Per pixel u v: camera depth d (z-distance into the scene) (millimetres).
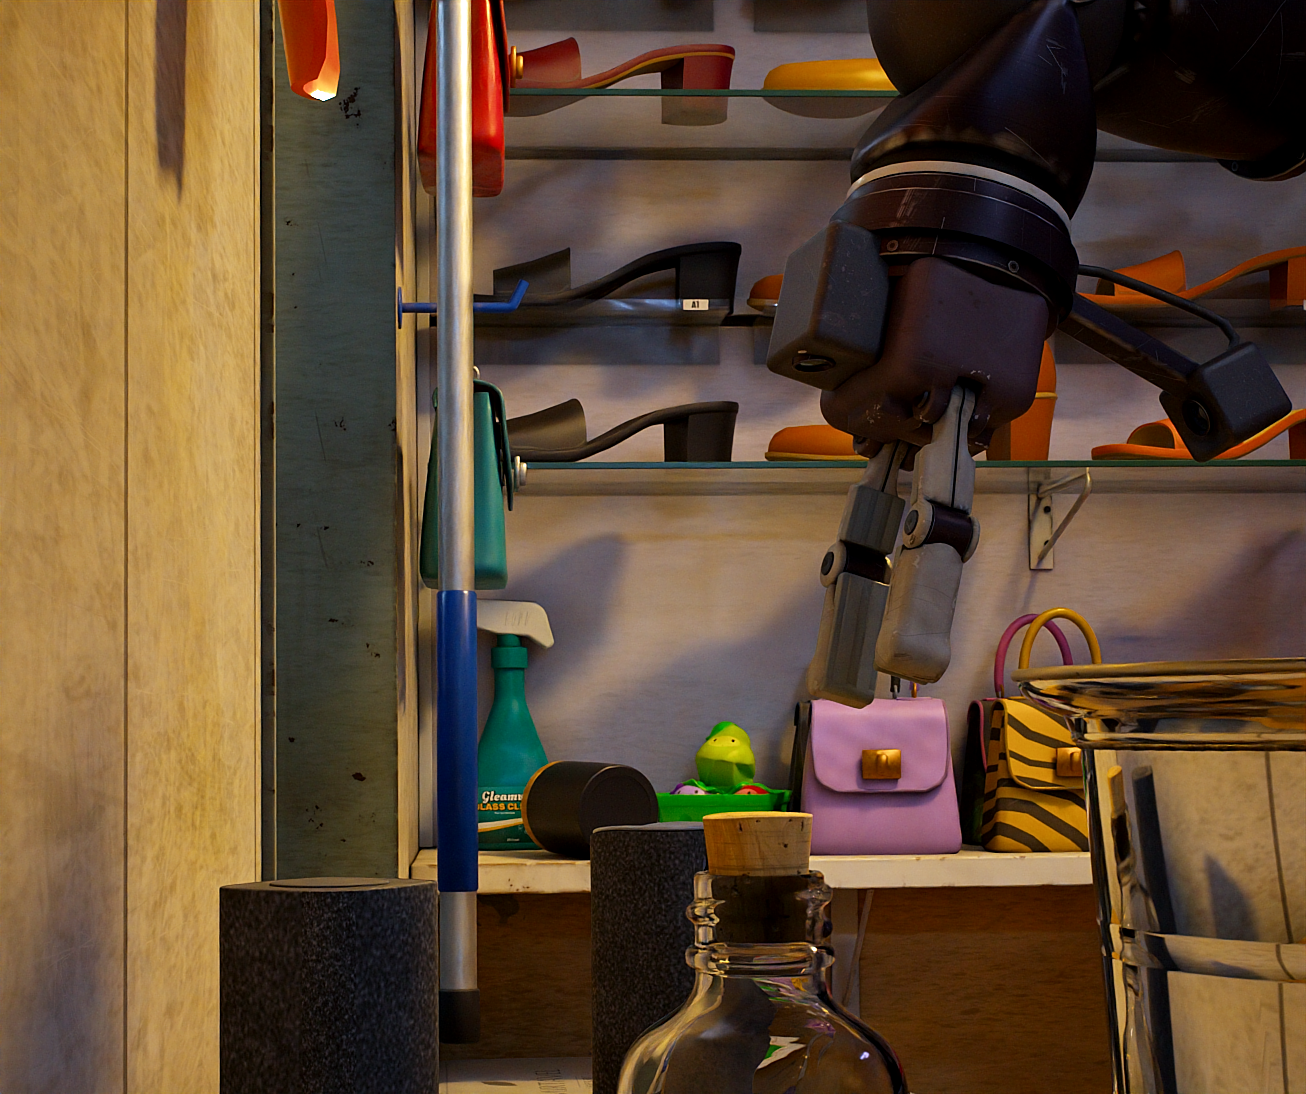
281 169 1662
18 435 364
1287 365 2256
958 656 2222
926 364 617
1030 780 2010
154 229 511
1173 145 714
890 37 670
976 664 2223
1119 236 2253
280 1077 330
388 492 1655
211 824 605
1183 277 2172
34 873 374
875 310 629
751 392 2224
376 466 1655
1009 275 628
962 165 634
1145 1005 272
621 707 2200
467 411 1629
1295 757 252
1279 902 254
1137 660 2232
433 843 2183
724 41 2240
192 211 575
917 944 2227
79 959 413
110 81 453
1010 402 626
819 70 2036
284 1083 330
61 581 399
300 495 1651
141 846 486
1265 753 254
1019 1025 2229
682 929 511
